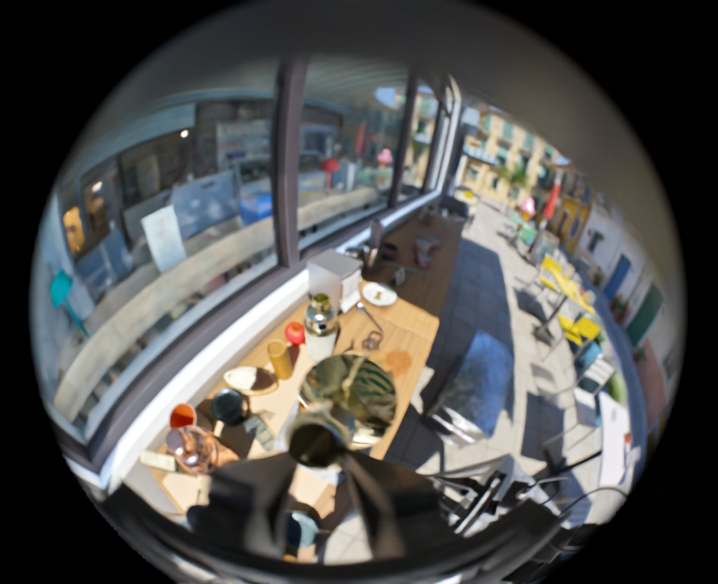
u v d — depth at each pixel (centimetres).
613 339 225.6
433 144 164.9
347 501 28.1
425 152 155.1
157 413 28.6
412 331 63.6
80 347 19.3
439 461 104.4
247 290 56.8
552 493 62.0
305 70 26.7
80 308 62.6
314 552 18.0
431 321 67.7
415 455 108.1
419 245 100.4
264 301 61.3
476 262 323.6
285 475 7.0
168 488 18.1
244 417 37.2
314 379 15.4
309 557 16.8
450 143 221.8
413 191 172.5
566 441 96.6
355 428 9.8
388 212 128.6
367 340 58.4
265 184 356.1
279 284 65.4
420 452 109.7
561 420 115.3
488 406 101.1
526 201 498.9
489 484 20.1
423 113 108.6
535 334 204.8
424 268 93.3
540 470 84.1
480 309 226.3
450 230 144.5
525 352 181.1
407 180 144.3
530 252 387.6
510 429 118.1
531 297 271.5
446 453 108.5
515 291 274.8
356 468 8.1
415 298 75.8
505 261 359.7
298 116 36.8
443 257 105.5
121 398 22.3
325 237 87.2
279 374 44.3
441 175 260.8
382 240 110.0
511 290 274.5
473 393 108.0
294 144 42.1
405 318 67.4
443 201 241.1
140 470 17.1
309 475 31.3
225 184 291.9
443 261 101.9
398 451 110.1
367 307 69.2
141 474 17.0
